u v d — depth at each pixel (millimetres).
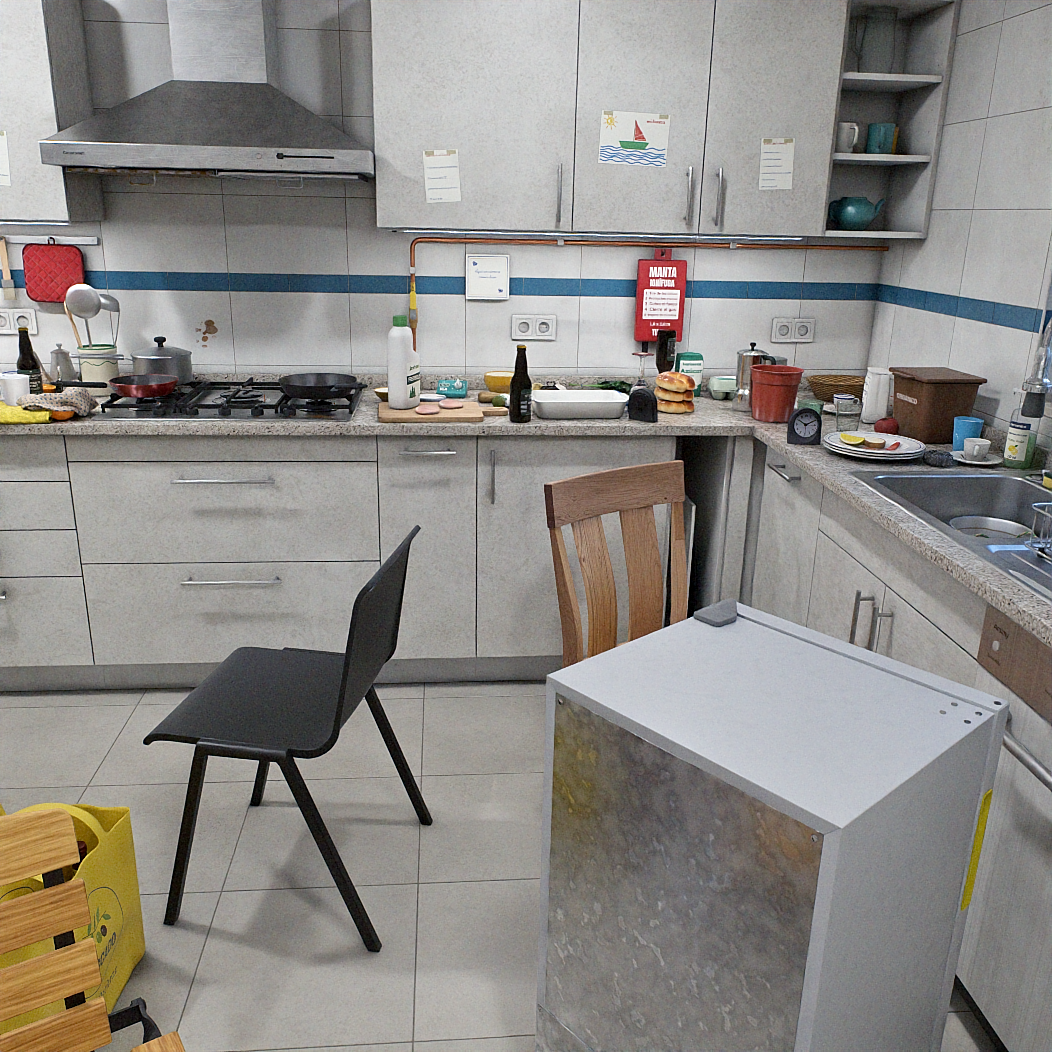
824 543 2463
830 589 2427
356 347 3319
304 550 2930
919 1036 1444
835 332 3451
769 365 3016
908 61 3139
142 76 2999
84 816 1789
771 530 2858
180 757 2717
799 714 1295
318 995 1904
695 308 3379
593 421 2903
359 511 2907
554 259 3284
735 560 3067
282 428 2767
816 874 1093
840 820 1067
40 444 2760
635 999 1383
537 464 2909
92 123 2653
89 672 3063
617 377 3416
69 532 2849
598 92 2826
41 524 2834
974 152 2790
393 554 1952
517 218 2918
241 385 3243
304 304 3259
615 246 3288
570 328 3363
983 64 2740
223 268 3200
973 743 1280
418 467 2880
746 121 2888
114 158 2623
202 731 1969
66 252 3106
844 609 2343
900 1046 1393
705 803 1202
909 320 3183
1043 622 1505
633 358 3416
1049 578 1703
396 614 2228
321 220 3179
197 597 2948
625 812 1319
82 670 3059
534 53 2778
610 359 3410
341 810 2493
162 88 2763
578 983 1480
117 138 2625
